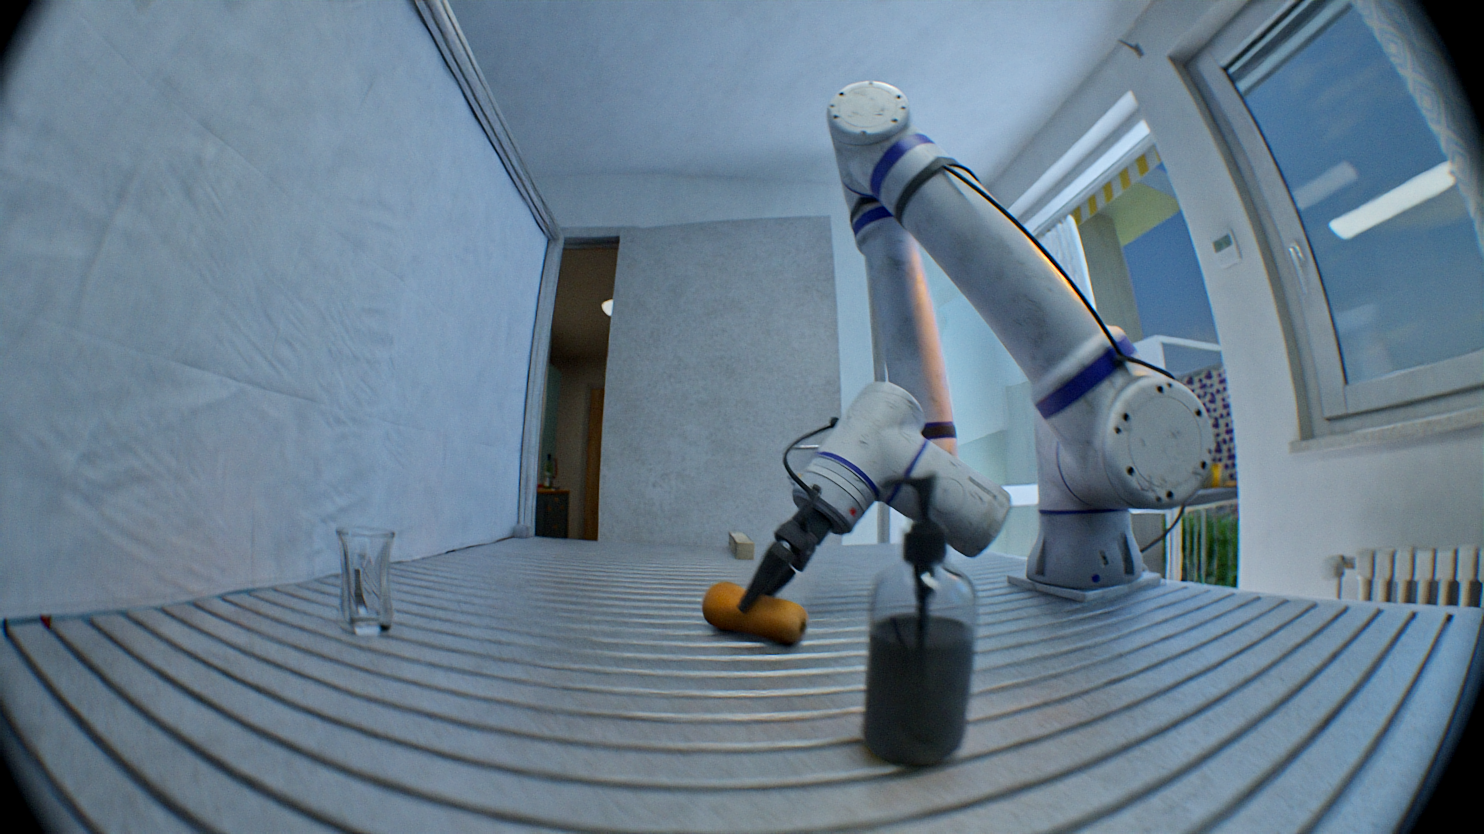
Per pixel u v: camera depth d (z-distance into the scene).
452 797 0.158
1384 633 0.117
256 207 0.353
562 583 0.702
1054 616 0.450
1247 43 0.543
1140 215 2.127
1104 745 0.179
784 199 2.062
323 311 0.502
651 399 1.725
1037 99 1.341
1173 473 0.361
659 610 0.582
